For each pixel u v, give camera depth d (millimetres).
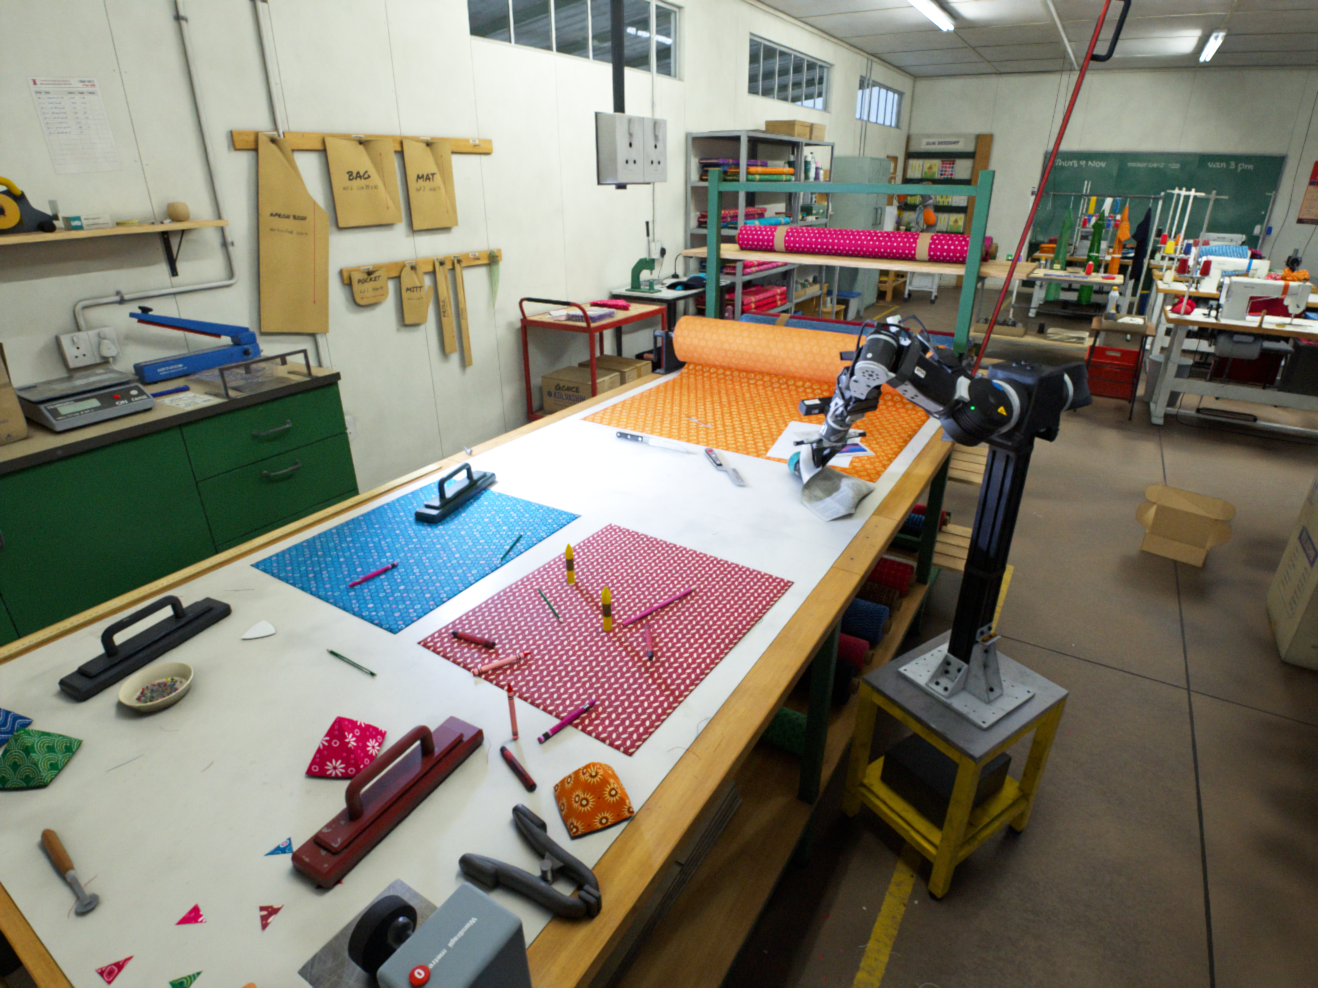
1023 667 1687
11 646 1061
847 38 7364
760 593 1220
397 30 3163
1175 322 4498
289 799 811
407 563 1316
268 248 2869
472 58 3554
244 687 992
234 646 1080
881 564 2424
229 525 2412
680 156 5387
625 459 1799
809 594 1221
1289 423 4835
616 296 4963
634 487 1638
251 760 865
